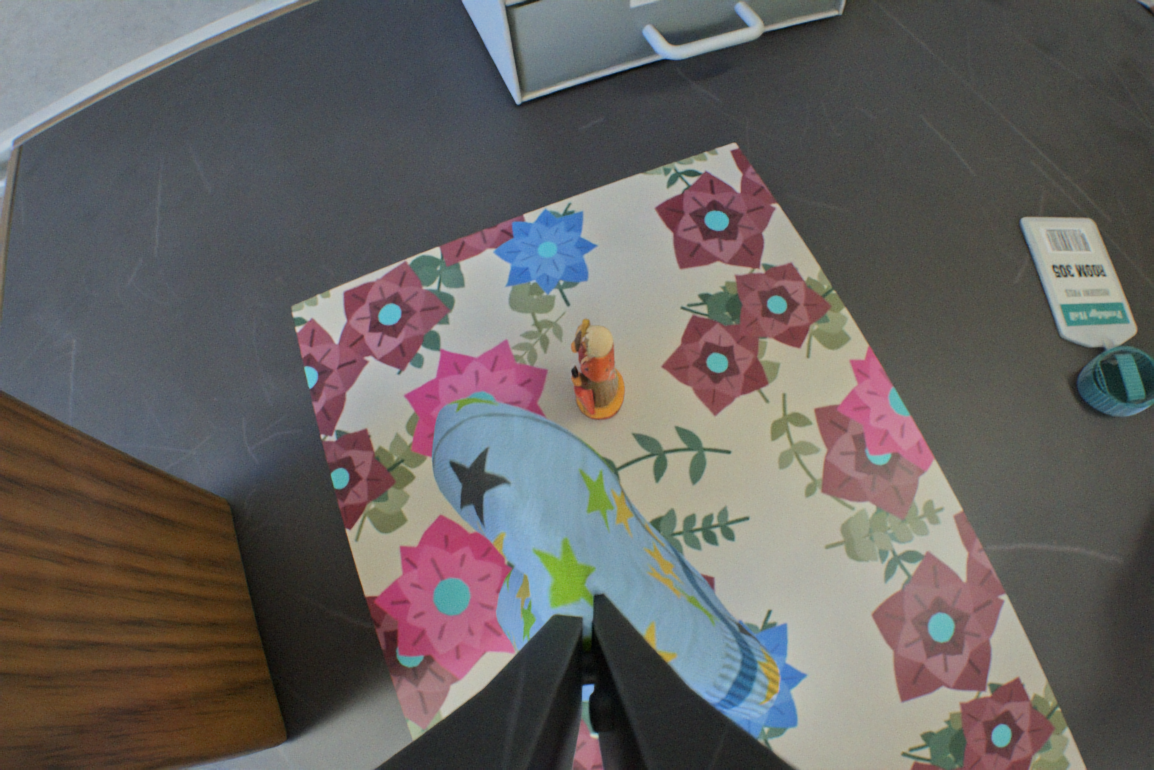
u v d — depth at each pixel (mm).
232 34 507
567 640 97
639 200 403
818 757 275
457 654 304
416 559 324
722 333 364
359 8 504
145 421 363
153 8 478
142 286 403
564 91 445
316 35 494
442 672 301
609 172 413
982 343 353
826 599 304
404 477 341
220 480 346
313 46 488
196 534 287
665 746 69
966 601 297
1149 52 455
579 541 120
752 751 67
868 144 414
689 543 320
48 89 487
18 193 456
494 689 82
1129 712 264
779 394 348
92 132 475
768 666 146
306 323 382
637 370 358
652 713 76
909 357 352
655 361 359
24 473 184
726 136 421
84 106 491
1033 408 335
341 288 390
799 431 339
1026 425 332
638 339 365
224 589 291
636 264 384
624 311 373
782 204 397
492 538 121
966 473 324
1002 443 329
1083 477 317
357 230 407
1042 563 301
